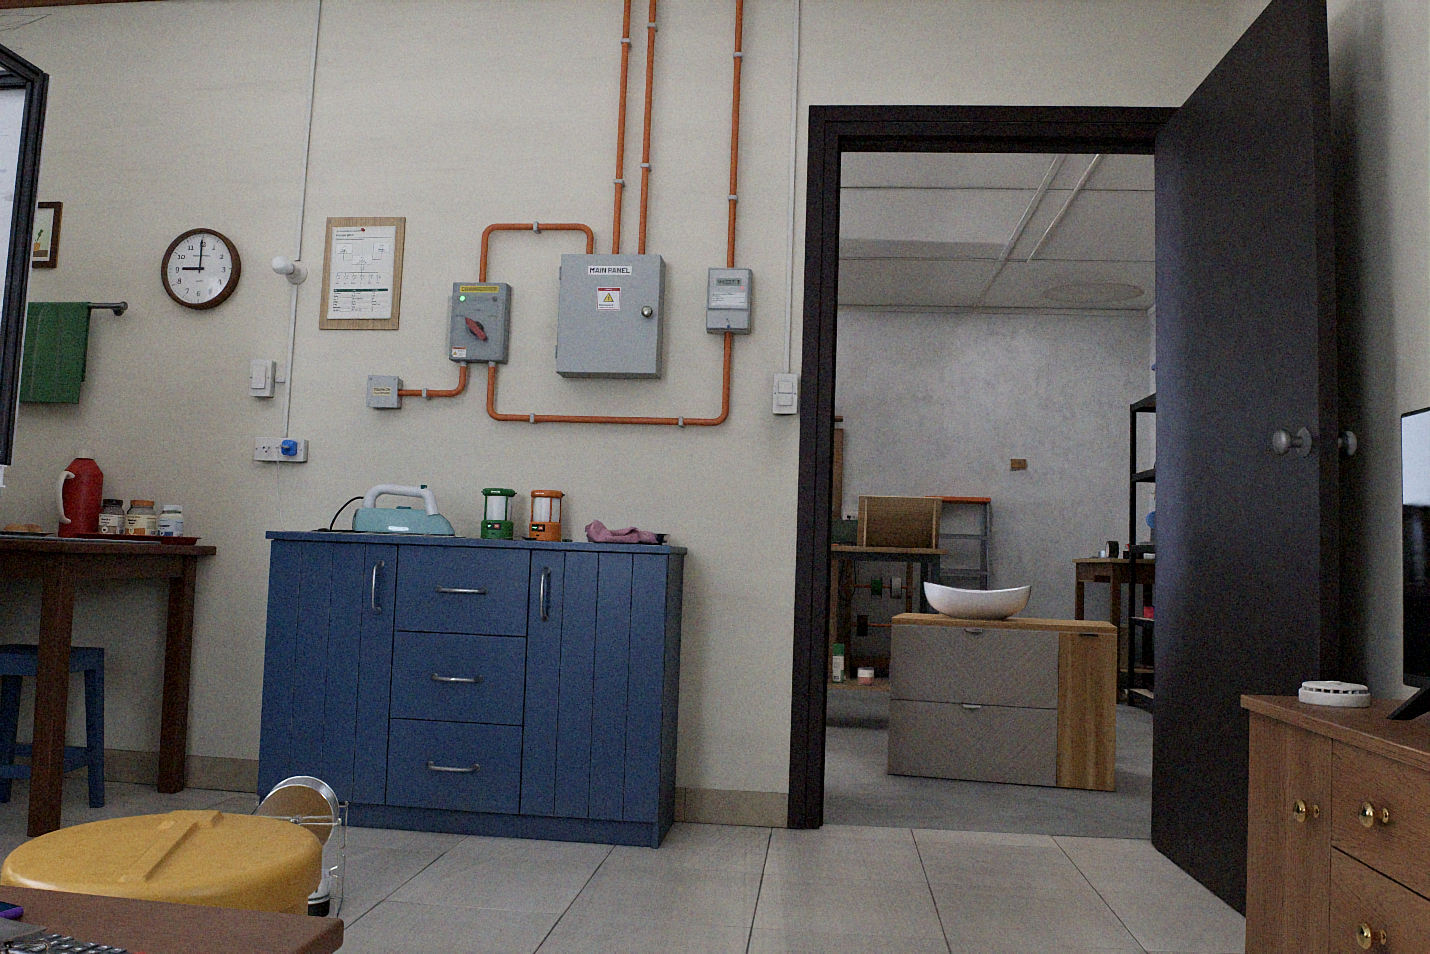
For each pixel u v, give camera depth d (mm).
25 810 2910
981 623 3941
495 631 2908
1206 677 2658
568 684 2878
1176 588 2891
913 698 3963
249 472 3361
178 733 3220
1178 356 2928
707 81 3320
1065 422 7502
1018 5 3246
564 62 3370
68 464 3424
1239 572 2483
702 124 3310
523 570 2914
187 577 3254
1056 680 3836
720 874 2628
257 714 3296
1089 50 3214
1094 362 7516
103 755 3008
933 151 3369
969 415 7570
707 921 2280
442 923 2199
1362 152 2334
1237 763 2451
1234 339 2550
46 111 2199
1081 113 3190
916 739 3950
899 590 7252
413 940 2094
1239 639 2469
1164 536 2999
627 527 3232
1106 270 6555
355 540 2953
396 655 2929
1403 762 1336
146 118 3496
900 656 3988
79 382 3370
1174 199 2984
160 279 3444
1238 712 2458
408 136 3400
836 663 5104
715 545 3203
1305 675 2140
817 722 3134
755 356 3237
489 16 3407
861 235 6056
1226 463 2579
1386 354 2219
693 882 2555
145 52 3516
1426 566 1629
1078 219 5621
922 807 3435
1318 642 2092
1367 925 1378
